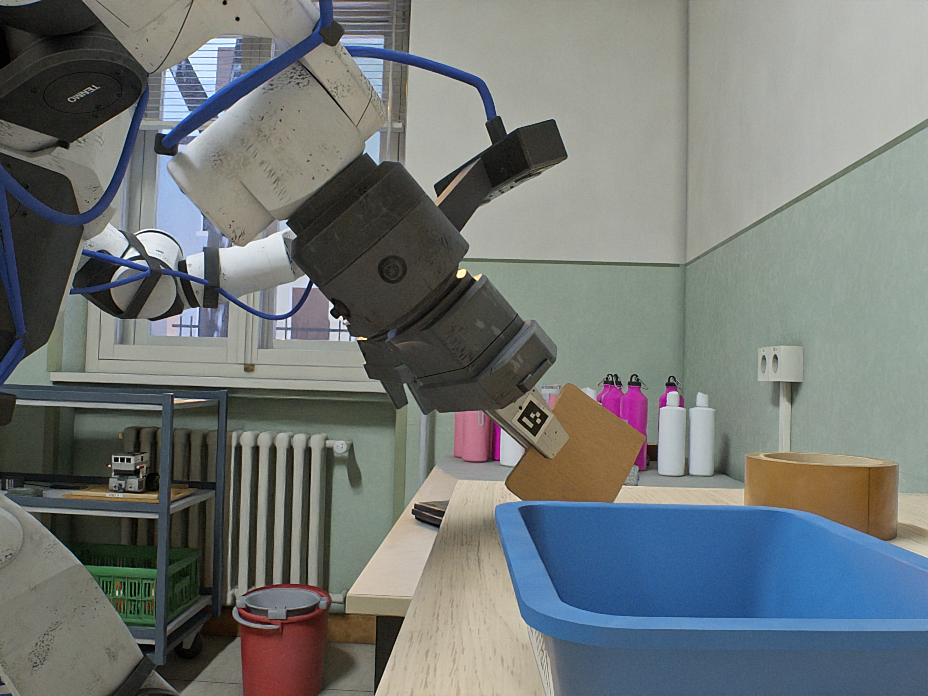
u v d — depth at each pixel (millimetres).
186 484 2562
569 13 2744
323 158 452
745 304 2013
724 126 2243
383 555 1050
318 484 2726
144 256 980
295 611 2254
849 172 1413
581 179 2722
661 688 166
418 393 1123
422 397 1128
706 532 310
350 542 2850
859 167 1372
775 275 1795
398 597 859
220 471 2656
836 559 263
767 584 304
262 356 2947
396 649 288
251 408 2882
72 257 733
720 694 166
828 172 1507
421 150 2748
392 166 470
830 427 1468
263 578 2723
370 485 2855
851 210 1402
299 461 2729
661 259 2702
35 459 2766
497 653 286
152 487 2454
